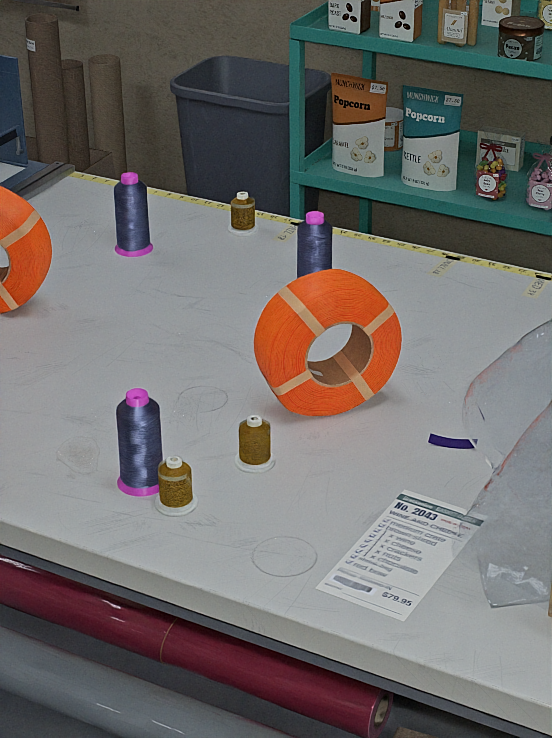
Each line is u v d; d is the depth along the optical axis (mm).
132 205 2273
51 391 1964
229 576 1623
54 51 3844
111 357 2041
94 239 2368
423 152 3504
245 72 4064
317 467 1805
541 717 1458
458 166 3670
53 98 3900
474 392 1954
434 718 2415
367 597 1590
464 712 1568
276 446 1846
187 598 1626
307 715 2383
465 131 3794
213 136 3894
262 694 2405
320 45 3962
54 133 3947
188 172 4003
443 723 2405
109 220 2430
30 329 2111
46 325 2121
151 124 4351
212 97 3819
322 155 3726
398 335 1877
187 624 2473
